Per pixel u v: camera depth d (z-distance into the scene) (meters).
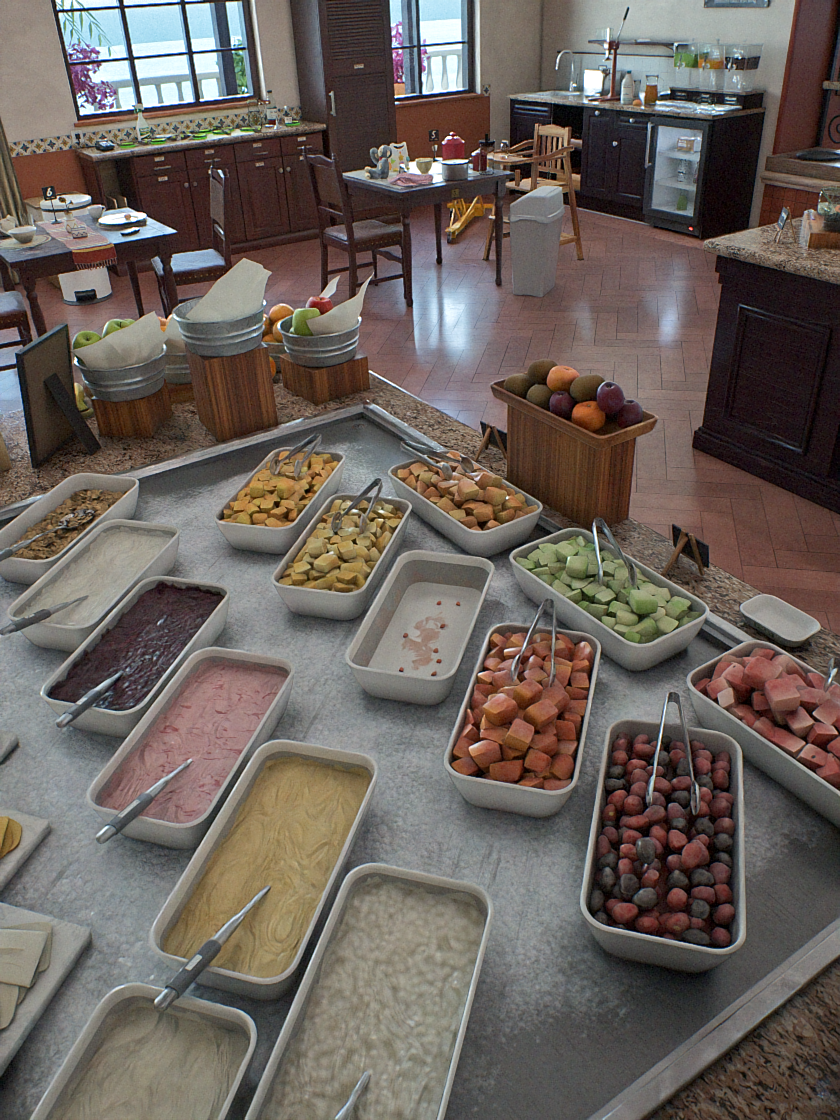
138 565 1.612
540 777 1.116
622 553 1.484
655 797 1.070
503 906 1.039
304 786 1.152
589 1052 0.892
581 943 0.994
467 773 1.128
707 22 7.027
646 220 7.498
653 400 4.468
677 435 4.120
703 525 3.444
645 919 0.940
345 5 6.962
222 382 2.060
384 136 7.640
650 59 7.594
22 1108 0.869
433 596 1.558
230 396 2.086
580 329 5.413
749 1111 0.825
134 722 1.264
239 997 0.959
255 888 1.024
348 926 0.970
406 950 0.943
